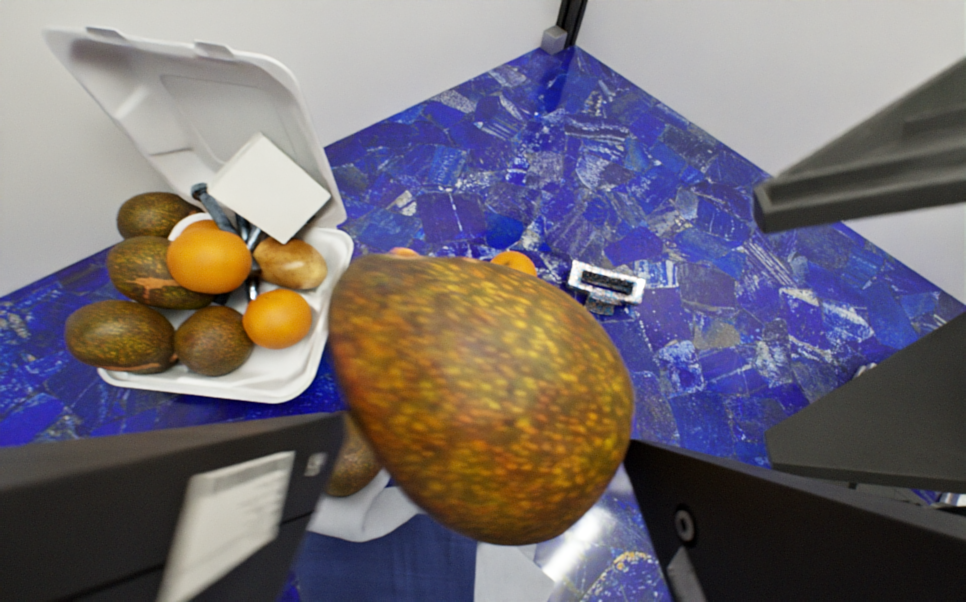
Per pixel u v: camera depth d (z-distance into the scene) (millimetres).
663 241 594
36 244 447
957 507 303
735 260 589
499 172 633
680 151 698
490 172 631
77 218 457
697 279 566
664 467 89
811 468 91
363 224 559
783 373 506
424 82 671
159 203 463
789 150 646
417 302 82
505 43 740
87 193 446
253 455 60
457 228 571
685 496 79
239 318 420
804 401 490
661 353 504
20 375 422
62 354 437
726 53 635
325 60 525
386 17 541
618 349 501
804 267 595
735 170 687
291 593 355
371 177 603
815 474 92
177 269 351
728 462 76
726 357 510
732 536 65
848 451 91
